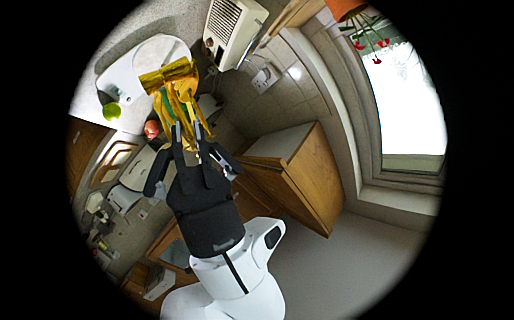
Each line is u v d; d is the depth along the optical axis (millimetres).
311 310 271
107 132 221
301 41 234
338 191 531
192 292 64
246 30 179
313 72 276
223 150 146
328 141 451
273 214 980
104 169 230
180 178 99
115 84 113
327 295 318
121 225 522
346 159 435
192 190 100
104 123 153
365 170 497
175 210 89
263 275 80
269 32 218
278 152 429
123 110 204
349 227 629
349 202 638
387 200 369
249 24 160
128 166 445
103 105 119
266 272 87
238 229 99
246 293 59
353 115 371
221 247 77
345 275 367
